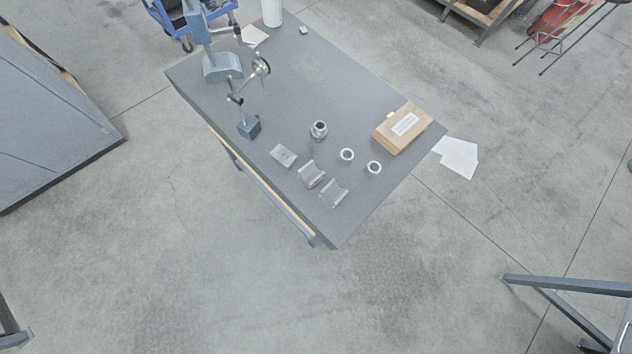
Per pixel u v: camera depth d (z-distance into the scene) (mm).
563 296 1426
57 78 1303
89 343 1201
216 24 2155
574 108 2021
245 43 701
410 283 1402
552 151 1833
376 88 792
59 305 1255
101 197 1488
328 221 608
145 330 1236
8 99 1027
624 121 1998
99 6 2154
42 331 1208
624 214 1662
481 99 1997
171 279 1335
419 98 1960
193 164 1612
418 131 683
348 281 1386
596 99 2077
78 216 1436
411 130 683
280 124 714
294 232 1476
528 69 2173
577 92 2097
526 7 2544
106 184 1522
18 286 1277
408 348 1275
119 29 2058
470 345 1298
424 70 2088
